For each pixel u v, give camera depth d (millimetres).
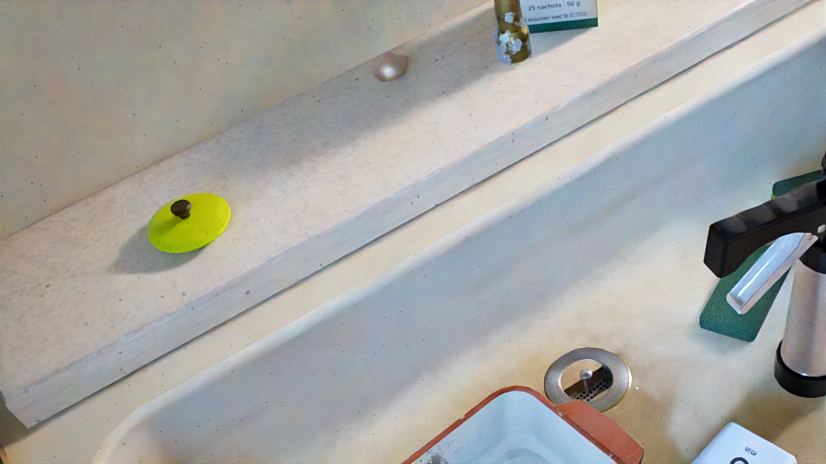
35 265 691
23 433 642
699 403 749
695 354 779
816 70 832
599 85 744
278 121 761
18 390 619
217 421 683
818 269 623
